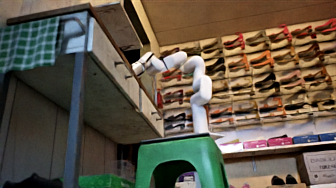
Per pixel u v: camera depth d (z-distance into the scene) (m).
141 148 1.075
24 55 0.766
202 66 2.027
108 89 1.051
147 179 1.007
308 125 3.079
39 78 0.946
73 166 0.677
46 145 1.061
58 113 1.171
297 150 2.953
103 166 1.544
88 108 1.209
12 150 0.884
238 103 3.341
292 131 3.089
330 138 2.774
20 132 0.930
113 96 1.110
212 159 0.976
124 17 1.516
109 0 2.020
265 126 3.170
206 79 1.912
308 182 2.613
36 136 1.009
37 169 0.991
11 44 0.786
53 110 1.137
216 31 3.646
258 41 3.390
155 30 3.559
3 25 0.917
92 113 1.265
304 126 3.084
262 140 2.901
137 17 2.861
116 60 1.033
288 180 2.605
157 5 3.151
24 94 0.975
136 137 1.655
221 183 0.946
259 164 3.045
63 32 0.801
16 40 0.782
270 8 3.298
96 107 1.204
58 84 0.992
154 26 3.485
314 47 3.341
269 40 3.335
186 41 3.814
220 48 3.430
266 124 3.176
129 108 1.234
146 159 1.044
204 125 1.837
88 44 0.834
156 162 1.026
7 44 0.791
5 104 0.826
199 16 3.360
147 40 3.230
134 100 1.199
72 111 0.738
